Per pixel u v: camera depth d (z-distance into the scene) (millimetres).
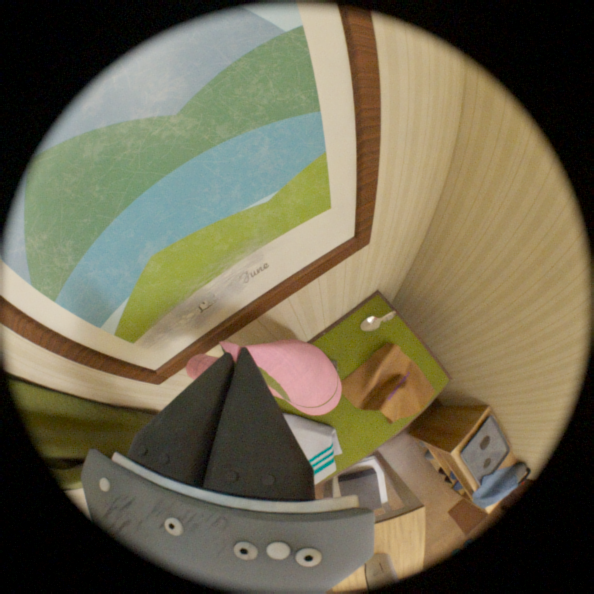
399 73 93
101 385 202
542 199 112
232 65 56
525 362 287
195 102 69
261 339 412
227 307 253
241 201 155
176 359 254
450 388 796
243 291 249
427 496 655
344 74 86
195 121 81
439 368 465
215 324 264
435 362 477
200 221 147
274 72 72
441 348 754
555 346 161
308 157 152
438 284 600
